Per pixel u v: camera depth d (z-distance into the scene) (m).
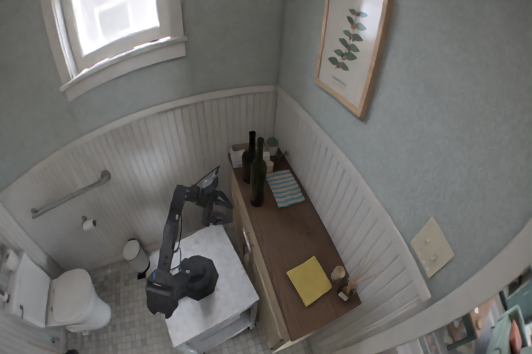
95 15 0.470
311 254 0.858
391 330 0.562
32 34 0.279
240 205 1.182
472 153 0.221
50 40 0.369
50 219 1.048
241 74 0.956
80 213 1.165
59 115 0.661
